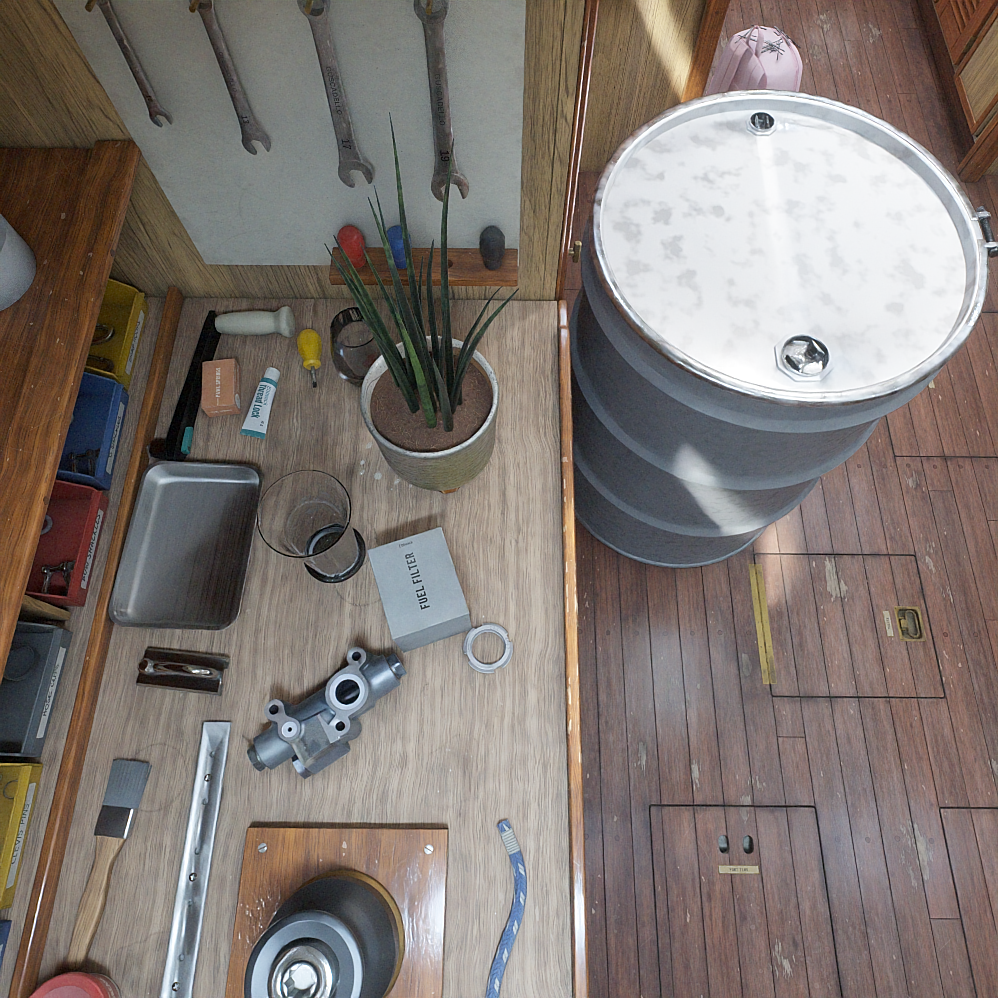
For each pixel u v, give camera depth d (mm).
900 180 1200
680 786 1626
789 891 1548
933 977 1489
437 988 719
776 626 1763
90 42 686
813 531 1856
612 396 1285
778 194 1187
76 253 740
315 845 767
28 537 624
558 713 840
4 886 740
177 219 916
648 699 1697
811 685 1710
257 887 752
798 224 1164
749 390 1018
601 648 1742
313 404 993
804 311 1100
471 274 930
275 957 617
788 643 1747
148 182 860
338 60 701
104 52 696
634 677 1716
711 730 1671
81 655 863
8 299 722
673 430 1212
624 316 1070
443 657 864
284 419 984
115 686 850
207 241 940
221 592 892
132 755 821
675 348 1043
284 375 1010
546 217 908
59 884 772
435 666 860
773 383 1052
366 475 953
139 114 760
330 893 701
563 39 690
